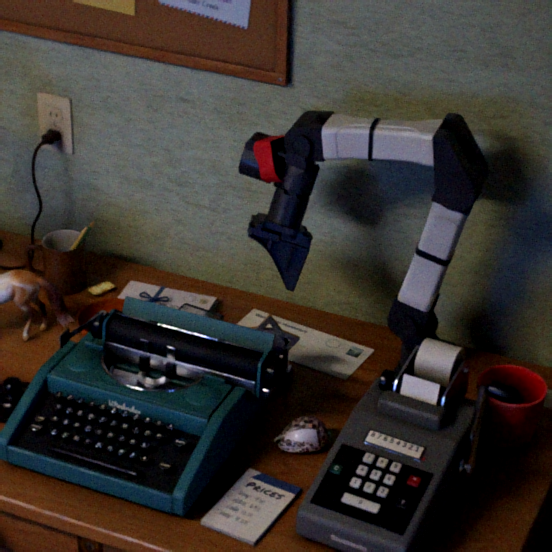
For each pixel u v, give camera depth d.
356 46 2.367
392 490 2.060
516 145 2.334
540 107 2.287
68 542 2.181
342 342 2.522
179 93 2.551
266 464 2.235
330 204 2.531
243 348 2.282
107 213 2.744
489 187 2.390
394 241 2.514
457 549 2.080
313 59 2.411
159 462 2.152
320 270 2.606
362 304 2.604
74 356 2.286
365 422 2.146
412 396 2.162
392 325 2.380
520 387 2.311
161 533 2.096
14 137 2.749
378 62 2.365
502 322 2.502
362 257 2.556
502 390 2.059
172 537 2.089
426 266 2.315
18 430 2.211
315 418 2.262
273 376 2.218
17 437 2.211
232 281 2.699
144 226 2.723
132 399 2.205
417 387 2.156
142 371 2.302
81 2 2.529
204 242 2.683
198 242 2.688
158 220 2.702
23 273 2.456
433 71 2.332
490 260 2.454
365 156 2.257
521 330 2.494
